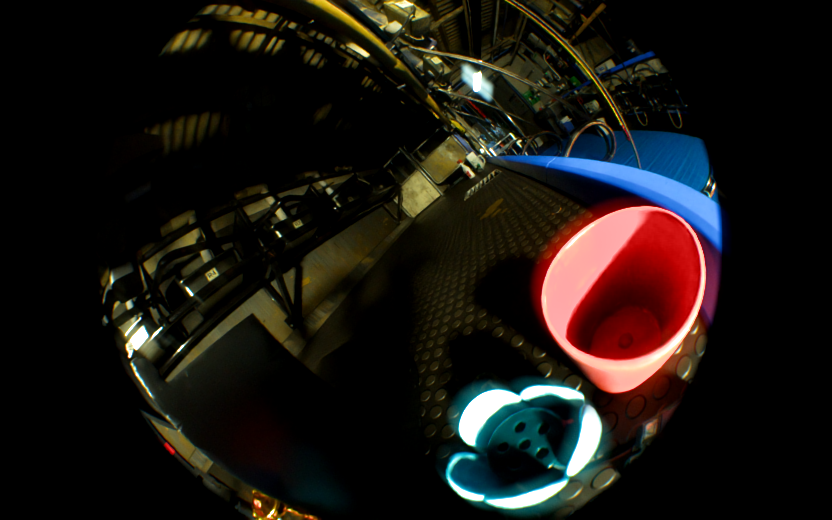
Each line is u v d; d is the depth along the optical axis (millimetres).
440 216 1409
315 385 115
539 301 197
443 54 610
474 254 459
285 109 1715
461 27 2092
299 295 1434
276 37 730
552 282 99
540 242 283
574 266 103
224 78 688
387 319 527
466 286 368
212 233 1045
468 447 103
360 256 2209
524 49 2638
